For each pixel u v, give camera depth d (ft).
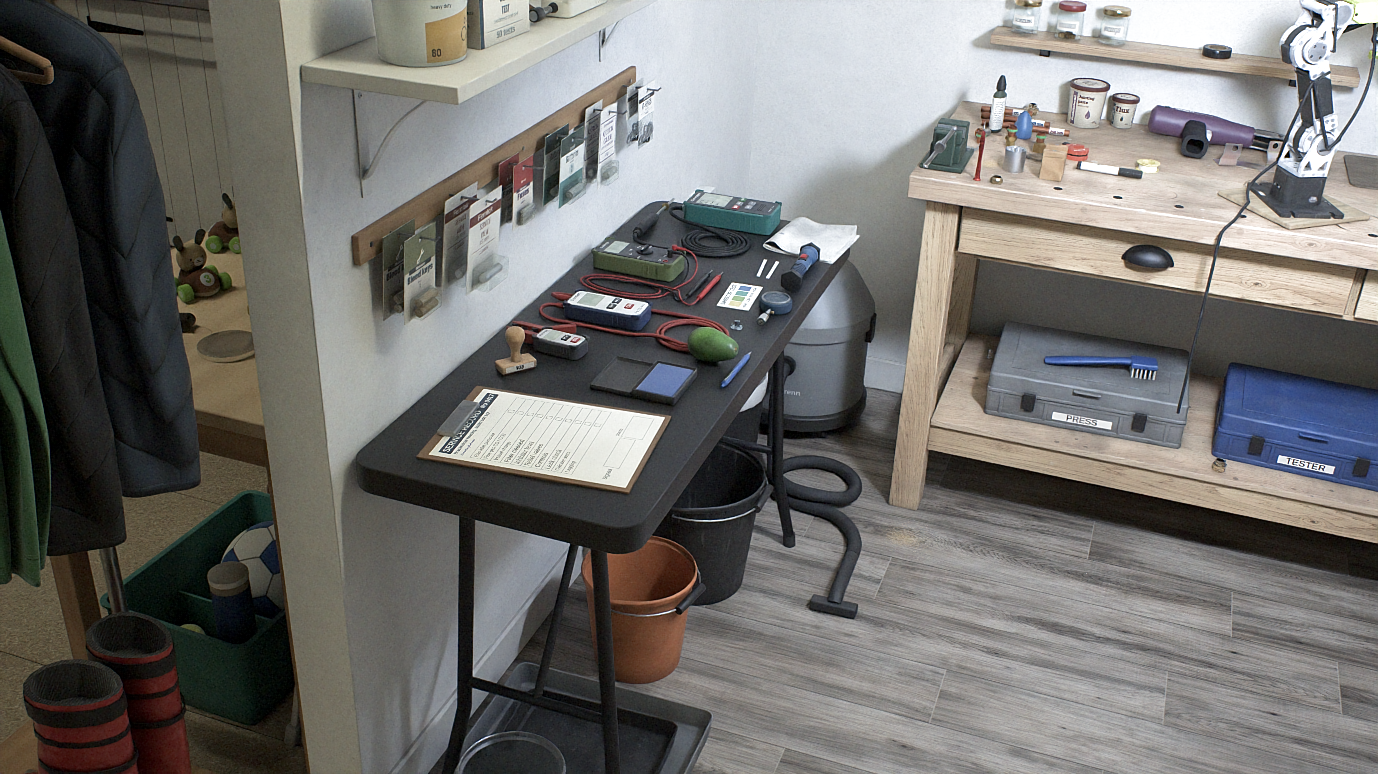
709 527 8.993
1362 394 10.050
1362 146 10.044
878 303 11.978
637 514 6.020
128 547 9.754
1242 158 9.837
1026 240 9.337
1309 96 8.516
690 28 9.708
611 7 6.555
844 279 10.962
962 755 8.193
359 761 7.136
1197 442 10.059
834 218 11.768
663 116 9.538
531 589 8.932
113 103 5.286
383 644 7.112
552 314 7.823
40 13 5.222
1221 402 10.144
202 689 8.172
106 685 6.435
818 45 11.143
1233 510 9.722
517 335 7.060
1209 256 8.950
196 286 7.700
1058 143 9.990
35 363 5.208
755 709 8.486
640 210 9.472
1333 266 8.704
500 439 6.522
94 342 5.452
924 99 11.033
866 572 9.821
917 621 9.336
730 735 8.271
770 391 10.882
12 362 5.008
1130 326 11.268
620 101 8.733
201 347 7.147
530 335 7.418
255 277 5.912
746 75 11.208
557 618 7.254
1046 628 9.320
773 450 9.584
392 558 7.020
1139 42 10.241
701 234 8.962
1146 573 9.941
